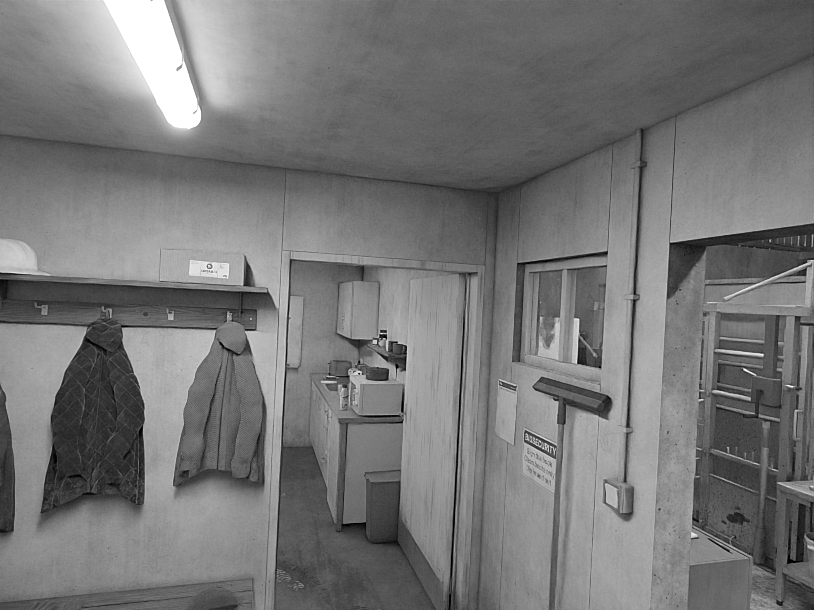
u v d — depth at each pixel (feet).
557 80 4.603
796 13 3.434
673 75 4.399
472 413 9.156
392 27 3.857
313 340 20.693
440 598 9.734
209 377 7.564
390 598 10.336
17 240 6.763
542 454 7.392
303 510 14.437
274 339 8.187
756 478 15.907
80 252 7.410
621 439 5.711
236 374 7.697
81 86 5.277
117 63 4.701
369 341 19.278
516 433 8.187
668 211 5.317
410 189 8.764
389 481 12.668
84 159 7.401
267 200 8.116
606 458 6.073
